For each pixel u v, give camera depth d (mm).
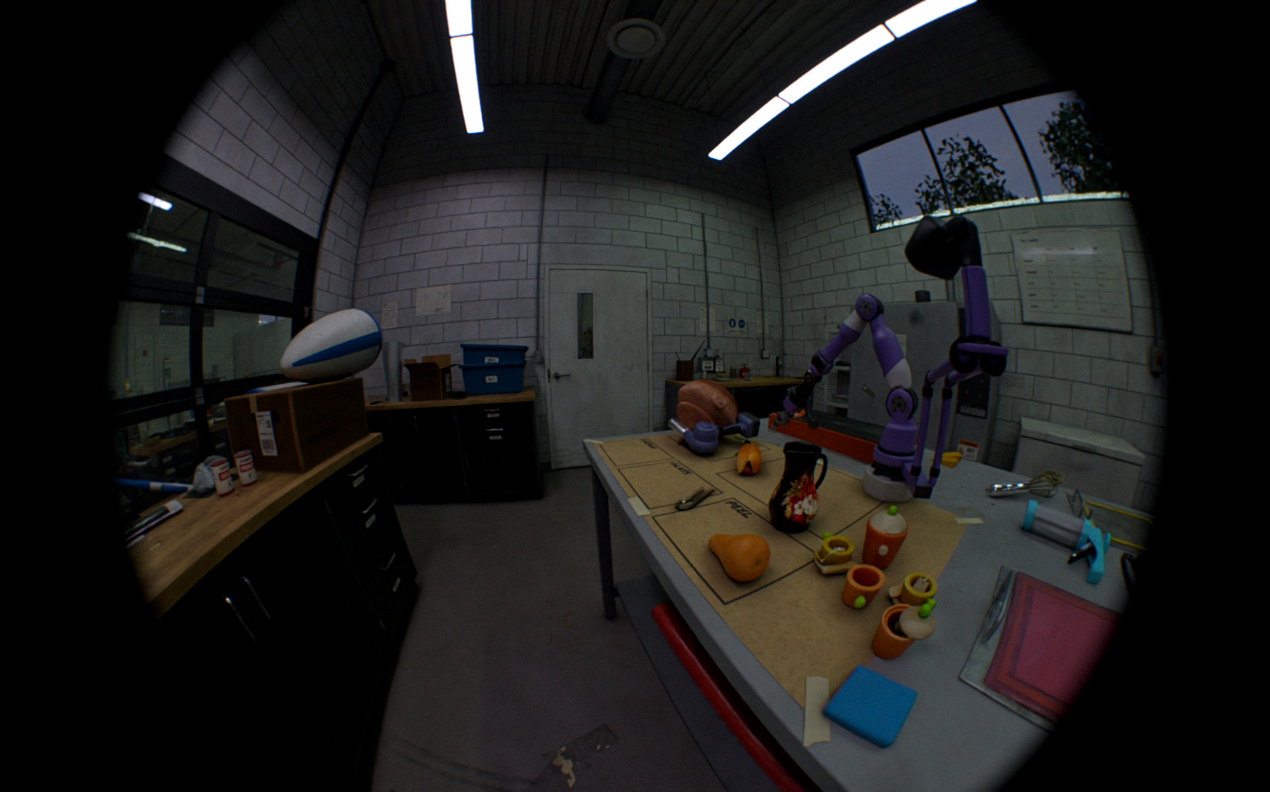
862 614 231
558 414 3127
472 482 2230
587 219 2946
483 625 1026
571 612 1213
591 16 1350
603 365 3218
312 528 479
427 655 740
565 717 619
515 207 2675
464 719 498
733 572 339
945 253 188
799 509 434
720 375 3476
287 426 486
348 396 870
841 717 106
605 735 555
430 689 574
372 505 870
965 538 267
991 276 1098
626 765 430
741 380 3327
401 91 1598
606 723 609
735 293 3637
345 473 749
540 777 344
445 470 2142
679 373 3337
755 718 423
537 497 2476
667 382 3412
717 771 309
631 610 1018
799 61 1674
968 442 1071
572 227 2910
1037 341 752
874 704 102
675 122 3065
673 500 621
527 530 1957
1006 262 904
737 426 945
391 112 1664
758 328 3811
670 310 3383
